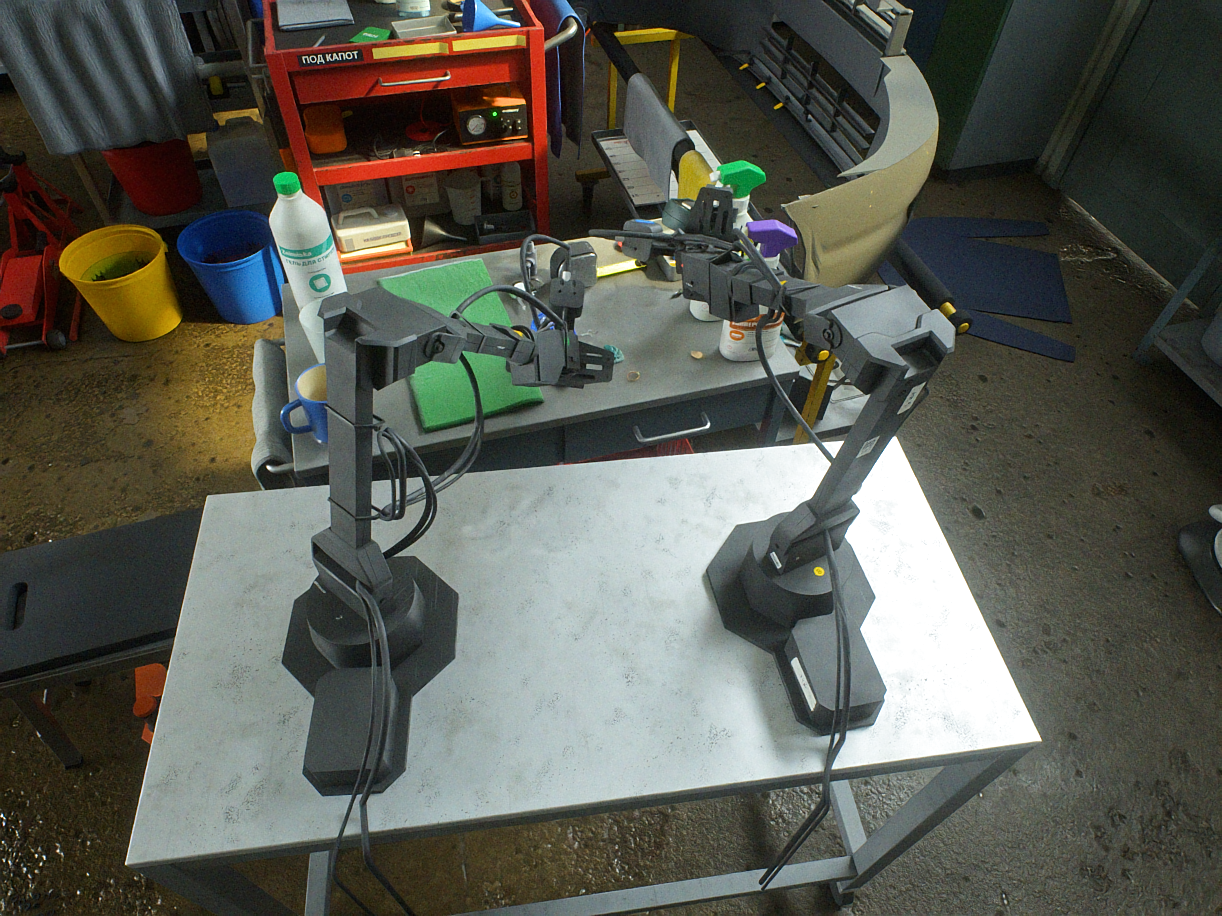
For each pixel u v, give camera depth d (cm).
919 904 158.7
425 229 253.8
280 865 158.9
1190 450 239.6
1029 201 323.9
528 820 88.3
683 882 140.8
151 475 219.6
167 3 216.6
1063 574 209.7
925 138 148.6
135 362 247.2
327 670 93.7
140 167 256.1
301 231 122.2
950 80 308.3
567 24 216.5
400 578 93.5
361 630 89.1
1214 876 163.7
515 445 127.0
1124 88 290.6
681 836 165.3
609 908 137.7
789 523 89.8
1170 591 207.5
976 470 231.4
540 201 249.3
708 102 367.0
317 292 130.9
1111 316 278.8
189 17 369.1
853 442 77.6
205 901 95.2
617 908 137.8
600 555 106.3
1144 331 274.3
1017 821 169.4
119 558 147.5
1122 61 289.2
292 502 109.9
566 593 102.4
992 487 227.6
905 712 93.9
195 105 237.9
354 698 87.0
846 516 91.0
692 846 164.1
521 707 92.6
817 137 209.7
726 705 93.7
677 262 100.5
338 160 231.6
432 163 229.7
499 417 122.8
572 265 138.1
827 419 201.0
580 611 100.8
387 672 76.4
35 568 145.5
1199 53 262.0
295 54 197.6
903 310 70.8
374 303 72.8
